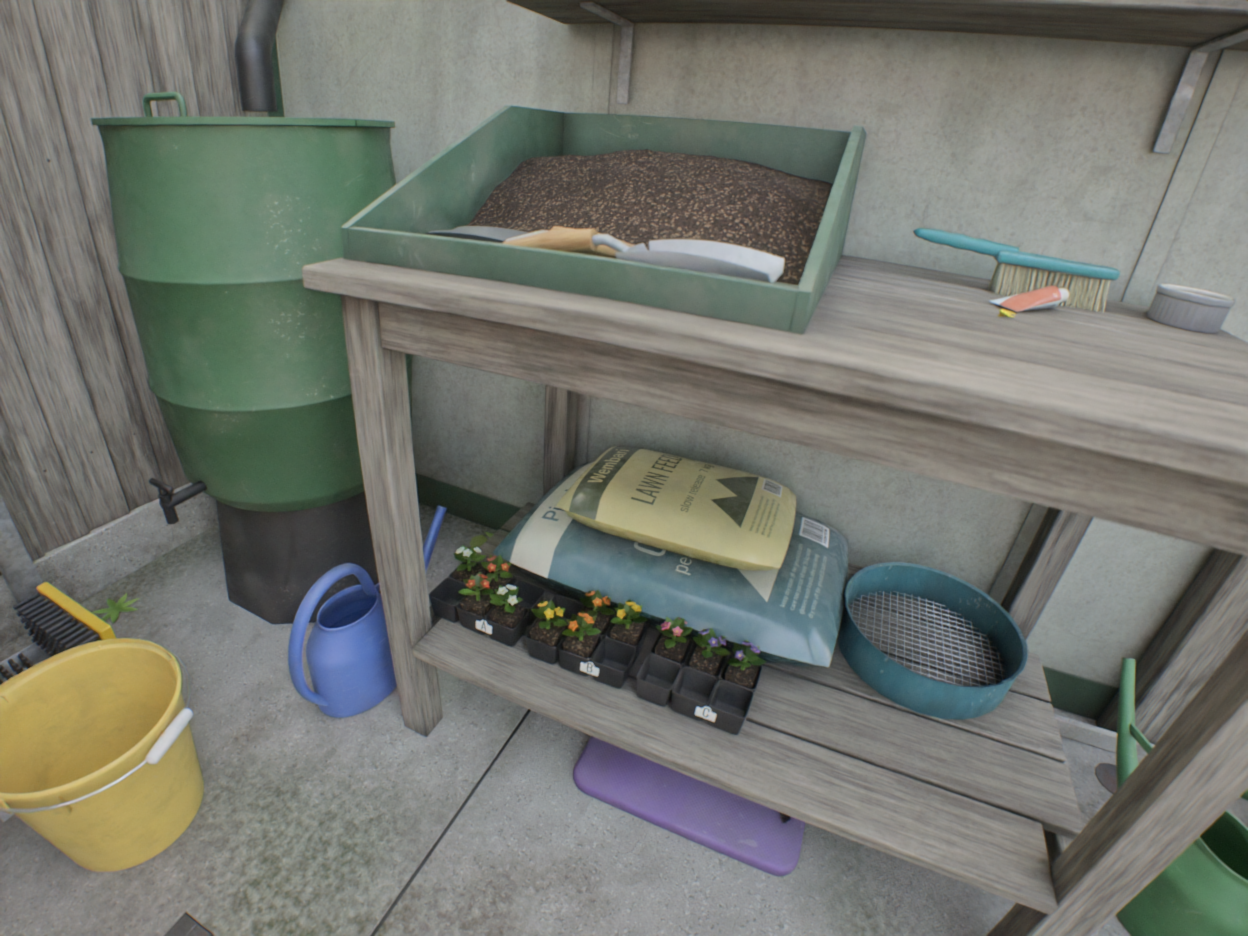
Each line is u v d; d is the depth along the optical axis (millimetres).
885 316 635
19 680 821
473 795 990
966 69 853
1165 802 534
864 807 752
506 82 1166
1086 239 874
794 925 827
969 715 880
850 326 588
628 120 1061
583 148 1117
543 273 628
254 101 1095
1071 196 860
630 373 608
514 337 649
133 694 938
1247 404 467
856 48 903
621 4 874
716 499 1029
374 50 1254
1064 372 506
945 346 549
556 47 1097
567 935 805
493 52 1150
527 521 1119
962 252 958
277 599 1285
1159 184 806
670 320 554
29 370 1122
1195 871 730
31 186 1046
